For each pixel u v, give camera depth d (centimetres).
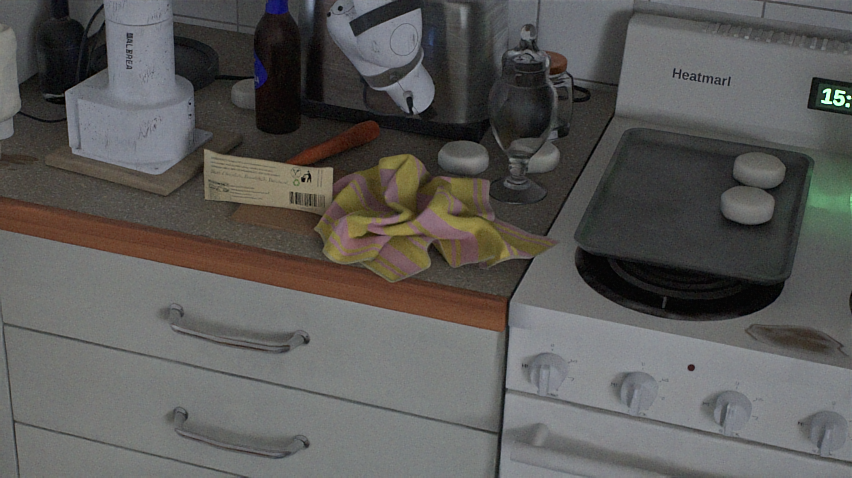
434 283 170.7
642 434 169.3
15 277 190.9
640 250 174.9
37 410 199.9
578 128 208.1
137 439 196.7
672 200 186.1
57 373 195.9
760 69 203.4
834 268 176.2
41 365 196.2
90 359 193.1
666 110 208.2
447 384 177.7
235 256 175.9
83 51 206.3
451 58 196.7
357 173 187.1
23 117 204.3
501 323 168.7
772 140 205.4
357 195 182.5
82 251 185.8
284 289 178.9
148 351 189.6
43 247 187.4
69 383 196.0
